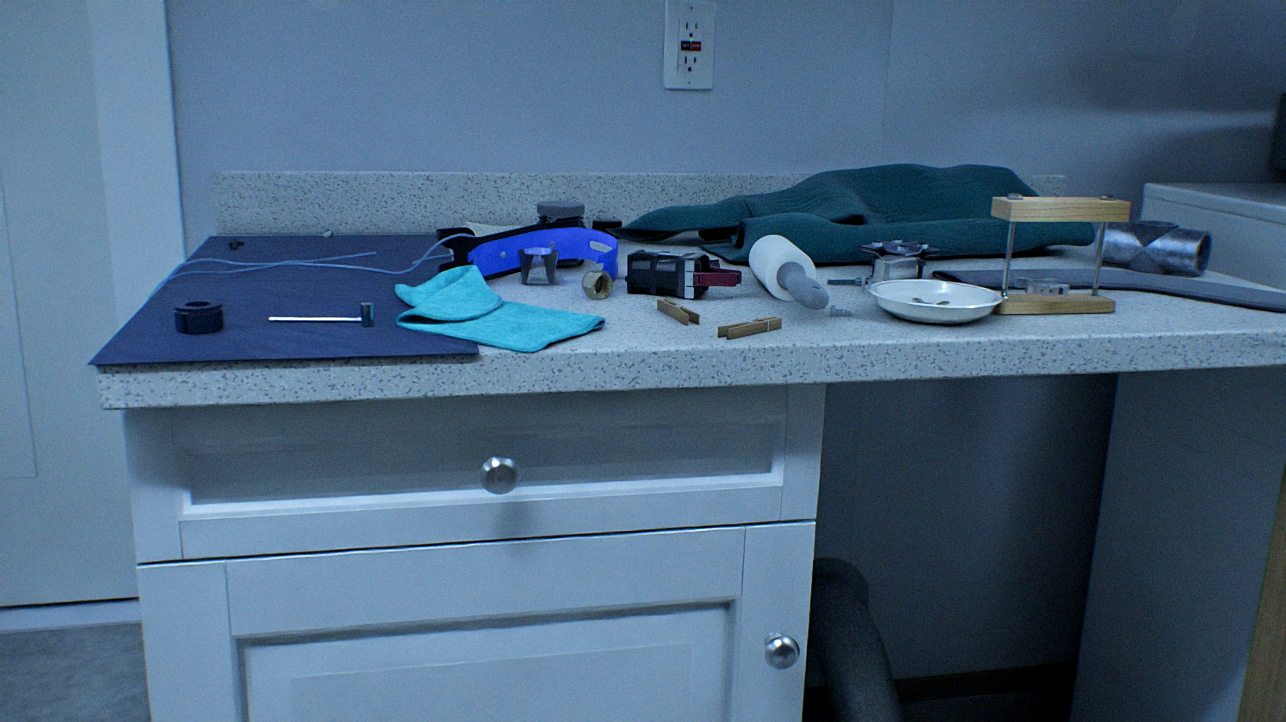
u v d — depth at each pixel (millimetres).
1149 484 1611
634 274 1140
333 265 1239
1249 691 1274
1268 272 1379
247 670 982
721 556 1045
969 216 1456
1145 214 1602
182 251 1432
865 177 1530
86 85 1417
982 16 1595
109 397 854
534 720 1048
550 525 999
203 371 864
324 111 1438
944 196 1481
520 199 1501
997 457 1791
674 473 1021
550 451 985
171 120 1389
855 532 1769
